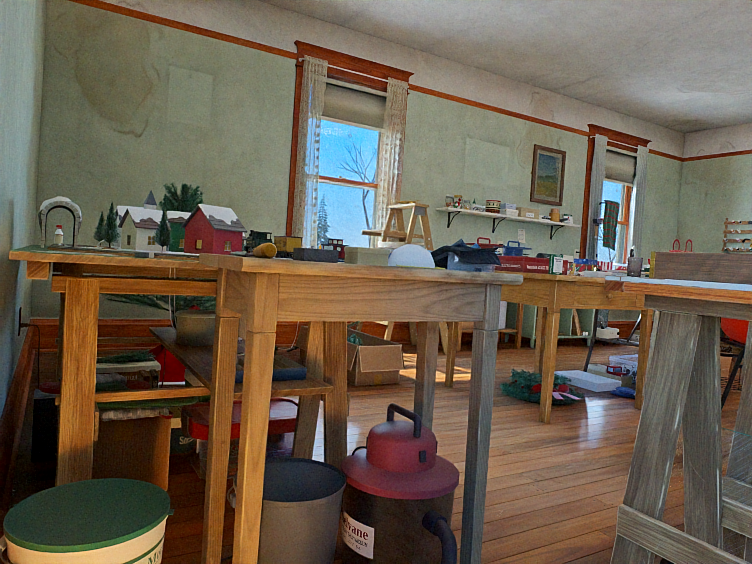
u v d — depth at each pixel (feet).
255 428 3.262
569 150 19.437
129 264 3.939
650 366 4.148
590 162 19.940
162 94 12.513
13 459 5.750
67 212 11.694
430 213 16.529
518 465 6.741
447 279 3.818
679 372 3.952
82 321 4.239
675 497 6.063
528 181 18.511
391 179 15.456
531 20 13.583
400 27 14.519
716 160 21.785
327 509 3.644
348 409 5.352
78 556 2.910
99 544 2.936
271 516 3.511
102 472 5.031
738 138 21.106
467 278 3.893
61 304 6.643
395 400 9.504
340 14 13.984
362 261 3.648
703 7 12.321
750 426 4.741
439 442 7.415
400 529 3.929
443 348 14.719
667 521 5.445
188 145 12.870
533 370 13.272
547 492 5.975
